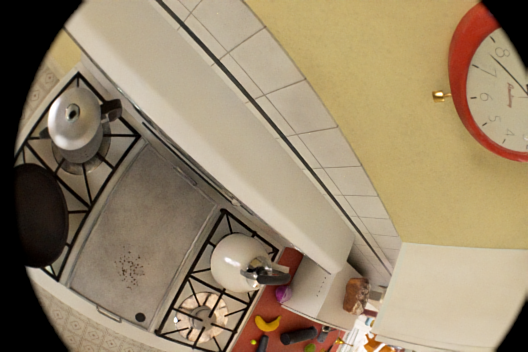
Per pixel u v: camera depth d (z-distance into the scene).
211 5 0.296
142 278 0.574
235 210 0.826
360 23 0.248
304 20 0.280
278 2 0.267
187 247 0.682
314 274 0.967
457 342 0.385
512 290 0.350
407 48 0.244
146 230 0.595
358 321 1.521
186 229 0.683
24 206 0.319
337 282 0.918
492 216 0.386
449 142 0.326
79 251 0.463
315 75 0.360
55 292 0.376
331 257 0.701
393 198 0.536
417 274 0.595
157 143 0.634
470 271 0.483
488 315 0.367
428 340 0.446
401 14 0.208
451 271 0.526
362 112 0.379
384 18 0.225
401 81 0.292
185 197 0.683
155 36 0.339
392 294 0.608
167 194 0.643
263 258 0.707
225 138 0.458
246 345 0.841
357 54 0.292
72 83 0.429
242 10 0.291
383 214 0.602
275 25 0.305
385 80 0.305
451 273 0.523
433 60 0.236
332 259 0.706
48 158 0.399
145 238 0.591
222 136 0.453
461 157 0.333
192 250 0.711
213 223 0.776
